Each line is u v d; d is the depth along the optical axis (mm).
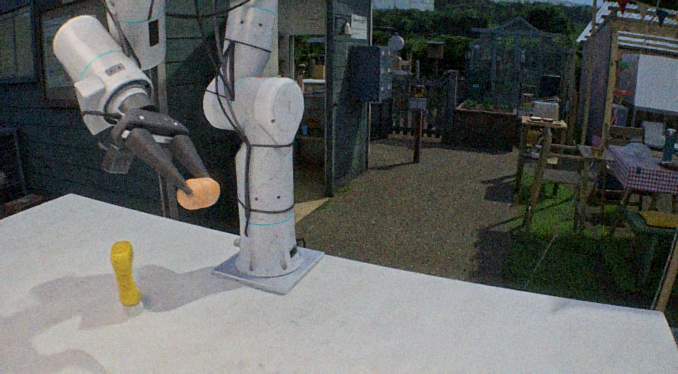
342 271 989
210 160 2442
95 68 585
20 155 2780
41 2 2239
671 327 1982
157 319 783
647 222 2297
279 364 680
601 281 2544
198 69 2236
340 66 4070
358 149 4690
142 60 687
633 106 5953
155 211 2238
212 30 2284
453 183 4596
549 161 4218
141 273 950
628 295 2354
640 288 2384
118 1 574
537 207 3887
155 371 642
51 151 2556
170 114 2096
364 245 3145
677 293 2303
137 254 1041
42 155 2621
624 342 685
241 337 746
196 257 1040
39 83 2434
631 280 2481
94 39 605
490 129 6112
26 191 2785
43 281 878
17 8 2380
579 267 2740
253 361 685
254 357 695
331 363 685
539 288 2516
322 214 3733
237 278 929
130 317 781
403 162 5417
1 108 2762
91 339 702
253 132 849
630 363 628
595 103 6105
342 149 4268
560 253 2945
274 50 2707
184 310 818
